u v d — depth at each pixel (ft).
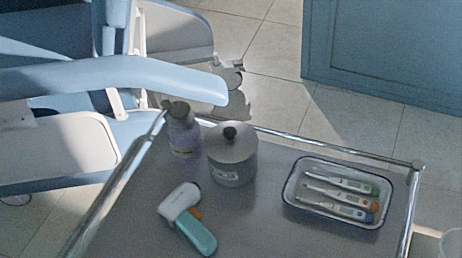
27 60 5.322
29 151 4.963
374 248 2.675
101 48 5.013
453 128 6.833
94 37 5.138
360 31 6.510
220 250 2.720
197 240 2.654
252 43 8.209
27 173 5.220
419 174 2.804
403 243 2.507
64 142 4.936
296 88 7.492
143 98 5.372
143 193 2.987
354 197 2.831
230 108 7.310
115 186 2.832
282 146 3.153
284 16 8.613
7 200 6.240
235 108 7.305
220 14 8.753
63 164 5.191
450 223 5.922
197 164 3.101
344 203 2.855
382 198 2.849
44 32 5.610
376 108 7.146
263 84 7.587
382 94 7.157
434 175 6.364
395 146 6.694
